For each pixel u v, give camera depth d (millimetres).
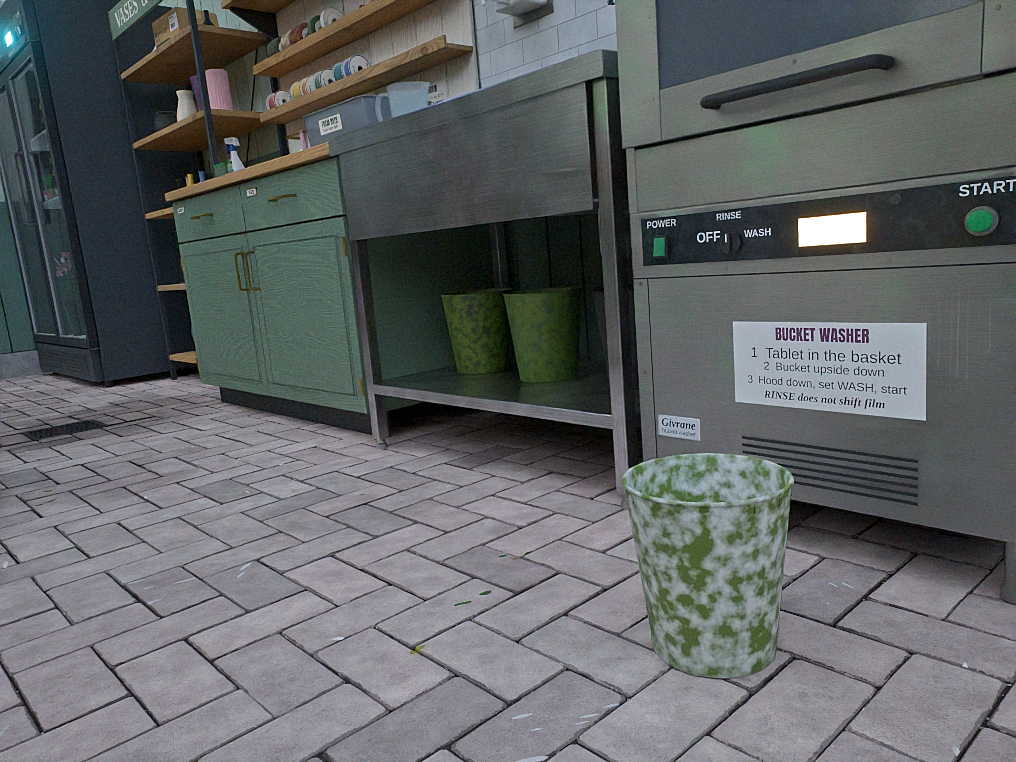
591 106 1481
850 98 1078
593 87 1442
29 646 1210
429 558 1413
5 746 954
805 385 1214
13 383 4694
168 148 4057
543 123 1529
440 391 1999
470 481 1862
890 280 1094
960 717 852
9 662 1165
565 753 841
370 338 2201
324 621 1197
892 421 1127
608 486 1734
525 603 1197
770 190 1201
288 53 3120
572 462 1951
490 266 2611
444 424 2518
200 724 956
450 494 1773
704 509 891
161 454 2441
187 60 3671
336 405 2447
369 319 2195
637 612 1139
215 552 1538
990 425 1035
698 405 1371
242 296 2815
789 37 1715
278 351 2678
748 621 933
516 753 849
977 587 1139
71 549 1636
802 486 1250
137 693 1044
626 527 1476
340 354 2362
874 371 1131
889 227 1079
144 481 2129
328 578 1360
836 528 1391
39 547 1665
